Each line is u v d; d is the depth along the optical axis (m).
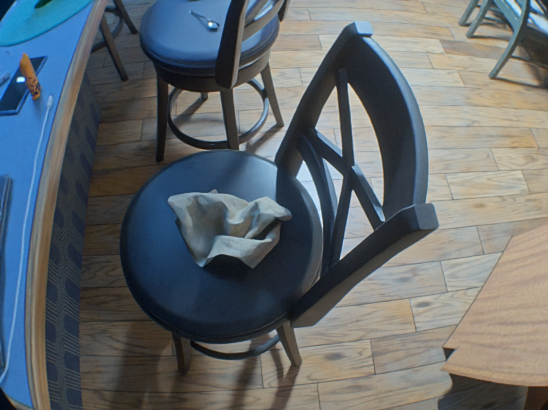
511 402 1.266
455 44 2.170
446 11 2.336
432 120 1.876
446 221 1.630
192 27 1.148
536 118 1.945
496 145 1.831
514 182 1.736
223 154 0.944
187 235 0.791
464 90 1.989
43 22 0.787
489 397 1.288
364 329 1.421
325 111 1.867
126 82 1.925
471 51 2.155
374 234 0.546
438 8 2.343
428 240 1.588
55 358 1.114
